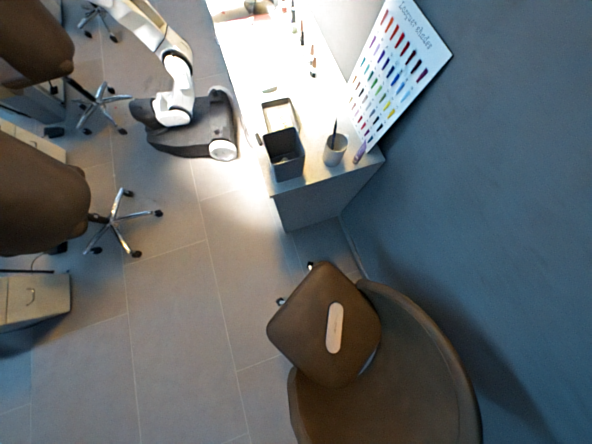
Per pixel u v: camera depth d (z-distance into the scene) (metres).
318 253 1.288
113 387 1.084
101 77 1.660
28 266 1.250
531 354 0.386
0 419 1.042
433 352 0.474
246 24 0.781
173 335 1.154
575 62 0.231
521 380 0.424
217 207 1.365
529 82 0.273
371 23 0.519
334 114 0.672
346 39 0.646
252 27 0.761
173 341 1.146
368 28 0.535
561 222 0.286
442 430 0.408
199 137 1.316
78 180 0.874
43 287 1.074
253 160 1.465
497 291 0.414
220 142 1.273
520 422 0.460
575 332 0.310
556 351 0.343
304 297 0.740
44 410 1.054
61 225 0.799
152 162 1.453
